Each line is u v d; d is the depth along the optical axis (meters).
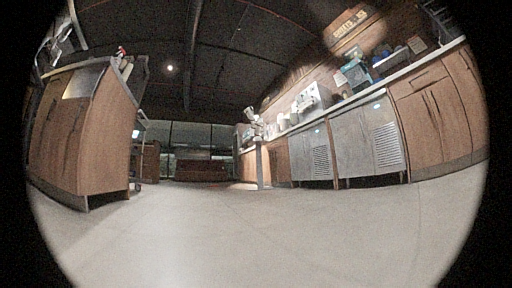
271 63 3.061
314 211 0.681
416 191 0.355
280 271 0.220
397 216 0.269
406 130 0.586
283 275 0.202
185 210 0.787
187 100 3.938
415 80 0.450
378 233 0.242
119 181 0.639
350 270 0.151
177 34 1.930
